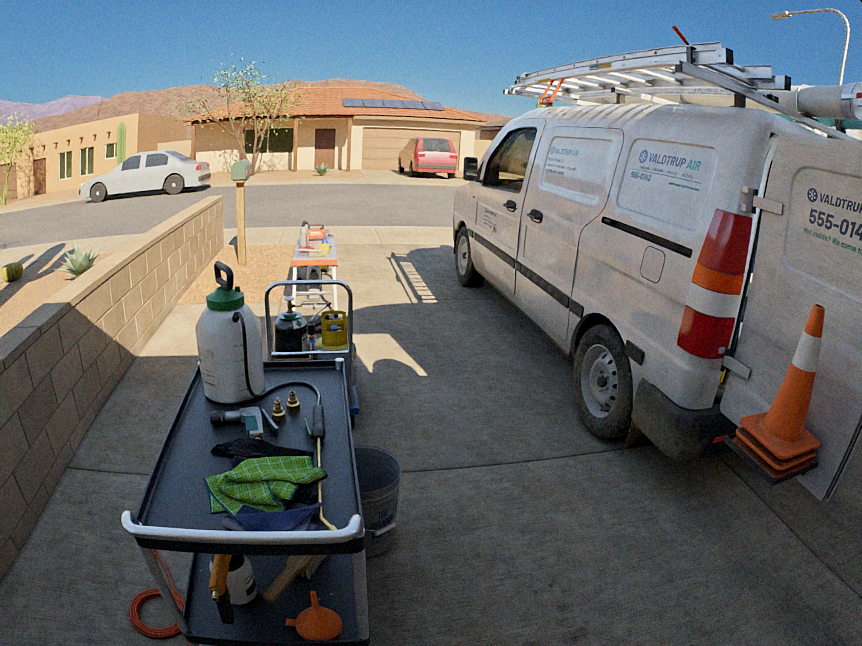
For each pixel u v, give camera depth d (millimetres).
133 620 1309
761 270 1623
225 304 1207
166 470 983
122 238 7590
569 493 2279
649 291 2178
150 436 2477
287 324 2508
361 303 4765
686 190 1942
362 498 1723
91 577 1461
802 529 1816
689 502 2162
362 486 2041
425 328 4236
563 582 1742
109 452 2274
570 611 1595
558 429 2829
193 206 5629
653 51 1999
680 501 2176
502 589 1718
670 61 1729
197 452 1062
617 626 1496
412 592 1696
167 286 4247
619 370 2467
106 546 1649
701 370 1873
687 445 1949
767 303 1599
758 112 1544
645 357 2213
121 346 3104
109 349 2882
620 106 2577
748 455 1354
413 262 6365
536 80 3347
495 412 2992
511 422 2890
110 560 1582
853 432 1138
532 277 3492
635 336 2294
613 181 2513
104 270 2867
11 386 1618
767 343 1609
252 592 1048
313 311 4497
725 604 1494
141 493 2028
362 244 7260
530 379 3427
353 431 2725
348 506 947
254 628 971
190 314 4279
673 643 1365
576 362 2936
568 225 2959
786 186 1424
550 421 2911
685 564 1762
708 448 1964
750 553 1745
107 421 2545
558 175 3156
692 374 1894
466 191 5116
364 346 3823
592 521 2083
